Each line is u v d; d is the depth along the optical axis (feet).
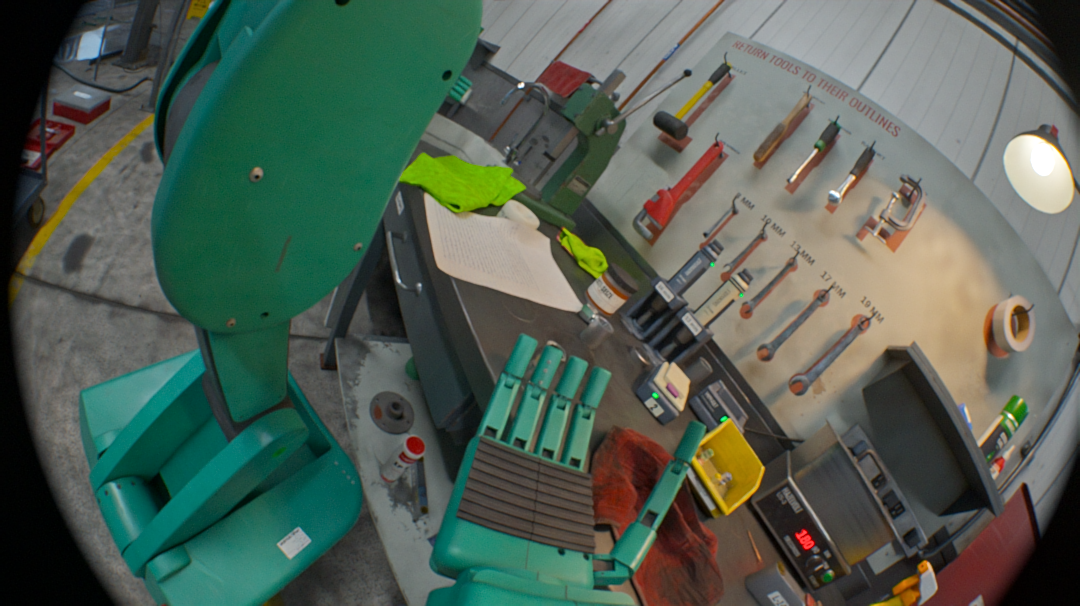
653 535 0.465
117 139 1.508
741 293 1.843
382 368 3.143
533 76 4.741
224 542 0.698
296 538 1.060
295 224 0.454
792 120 2.009
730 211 2.306
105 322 0.997
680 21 3.086
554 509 0.462
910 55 1.301
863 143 1.679
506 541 0.373
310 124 0.349
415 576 1.701
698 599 0.612
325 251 0.572
